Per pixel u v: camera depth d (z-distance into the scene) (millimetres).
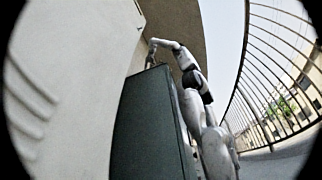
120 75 289
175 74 2903
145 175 283
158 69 711
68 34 121
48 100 75
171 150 328
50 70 85
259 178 257
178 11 1655
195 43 2225
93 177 90
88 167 94
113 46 287
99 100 179
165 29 1932
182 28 1937
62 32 106
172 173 266
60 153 65
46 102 71
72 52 131
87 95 151
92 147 121
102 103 185
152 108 497
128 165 327
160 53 2360
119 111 566
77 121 114
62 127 85
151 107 503
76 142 97
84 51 163
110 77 238
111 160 359
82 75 150
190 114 359
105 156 136
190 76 455
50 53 85
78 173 73
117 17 359
